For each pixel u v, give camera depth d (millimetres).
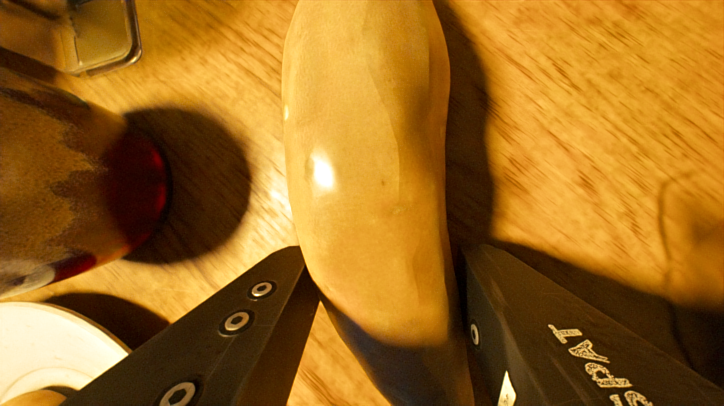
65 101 93
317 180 65
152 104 133
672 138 99
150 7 133
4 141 72
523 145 107
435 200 69
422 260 70
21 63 146
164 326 133
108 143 99
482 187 110
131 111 135
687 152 99
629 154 102
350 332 77
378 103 63
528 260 107
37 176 77
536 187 107
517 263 81
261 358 55
